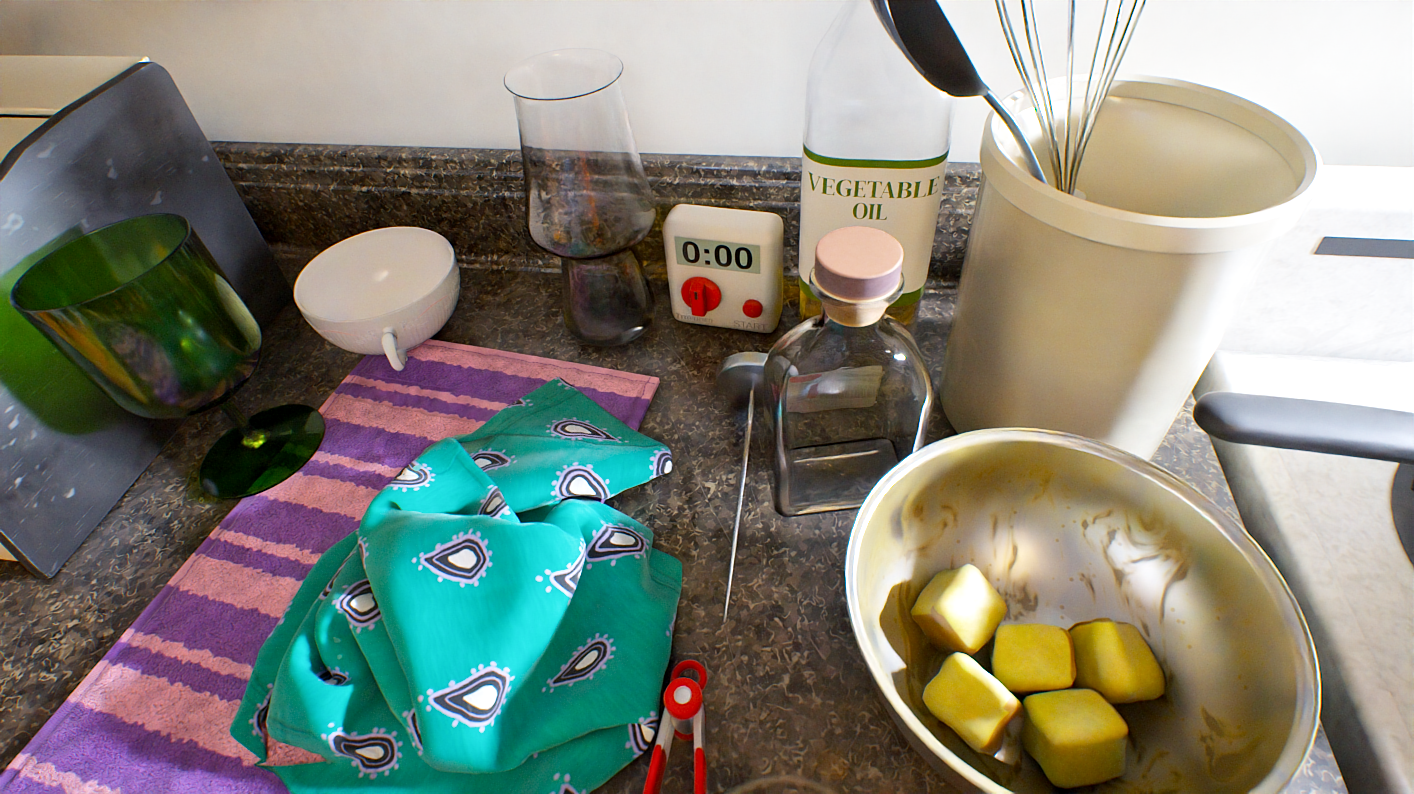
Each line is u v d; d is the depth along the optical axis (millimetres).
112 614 388
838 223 411
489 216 559
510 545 334
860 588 319
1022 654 317
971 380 402
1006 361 372
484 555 336
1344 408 308
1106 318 325
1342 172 417
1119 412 362
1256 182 344
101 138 413
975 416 411
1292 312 452
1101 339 333
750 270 469
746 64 469
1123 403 357
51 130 388
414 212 568
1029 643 320
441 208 561
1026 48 436
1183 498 315
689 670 349
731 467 431
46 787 326
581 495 418
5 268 371
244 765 327
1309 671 261
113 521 431
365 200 567
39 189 383
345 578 353
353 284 526
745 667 349
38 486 394
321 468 443
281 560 400
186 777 325
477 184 545
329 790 315
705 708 337
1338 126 438
